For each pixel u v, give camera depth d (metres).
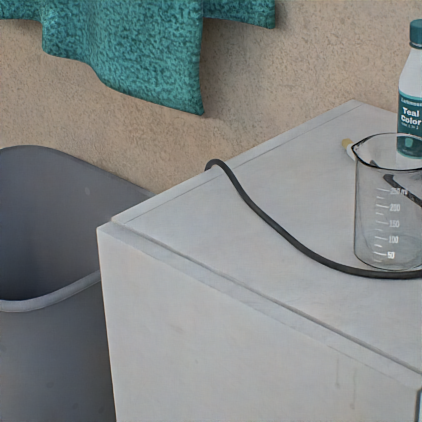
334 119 1.179
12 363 1.345
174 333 0.965
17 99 1.744
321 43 1.233
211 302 0.908
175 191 1.046
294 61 1.274
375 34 1.172
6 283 1.742
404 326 0.837
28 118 1.741
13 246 1.729
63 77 1.628
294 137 1.143
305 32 1.245
